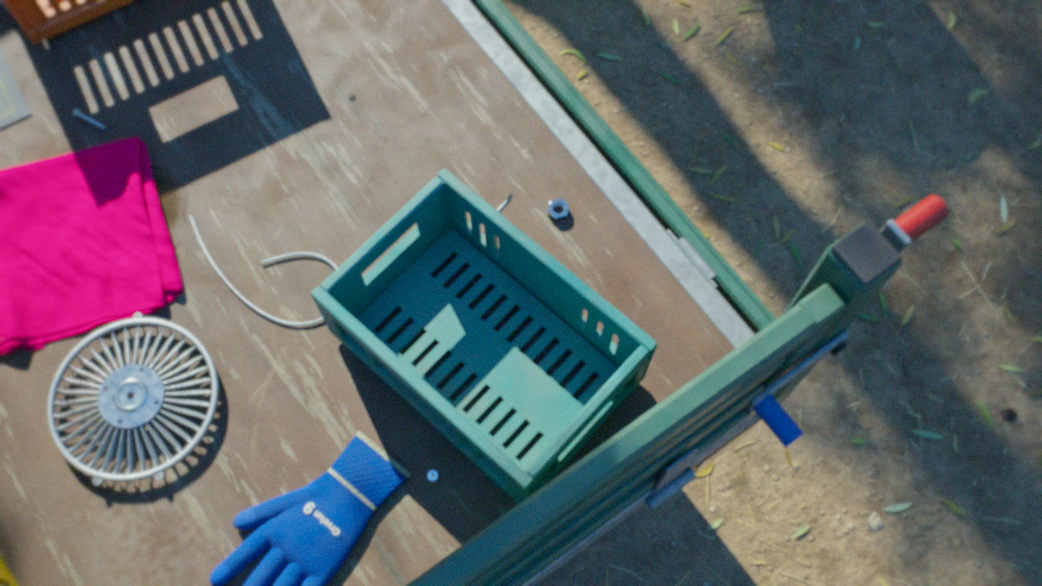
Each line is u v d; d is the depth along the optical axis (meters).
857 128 1.949
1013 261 1.845
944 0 2.061
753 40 2.026
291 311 1.145
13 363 1.123
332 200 1.197
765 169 1.916
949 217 1.879
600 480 0.771
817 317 0.817
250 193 1.201
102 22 1.293
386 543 1.048
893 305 1.814
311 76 1.261
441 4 1.301
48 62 1.271
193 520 1.058
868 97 1.975
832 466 1.707
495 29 1.336
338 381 1.114
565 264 1.165
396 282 1.140
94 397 1.108
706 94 1.980
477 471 1.076
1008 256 1.849
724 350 1.125
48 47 1.279
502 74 1.261
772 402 0.905
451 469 1.077
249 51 1.276
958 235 1.865
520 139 1.226
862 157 1.925
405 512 1.060
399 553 1.045
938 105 1.968
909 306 1.813
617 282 1.156
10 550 1.048
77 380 1.116
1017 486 1.693
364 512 1.049
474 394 1.091
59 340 1.133
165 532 1.054
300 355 1.125
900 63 2.003
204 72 1.264
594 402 0.979
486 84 1.256
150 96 1.252
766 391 0.907
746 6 2.057
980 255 1.850
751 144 1.937
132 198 1.181
